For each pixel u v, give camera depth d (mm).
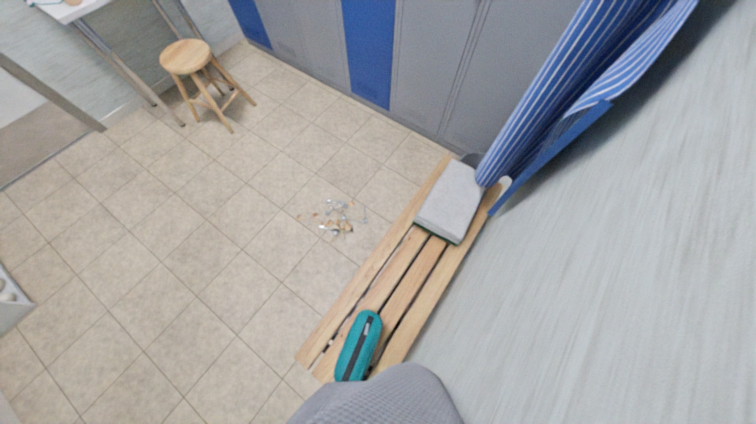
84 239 1446
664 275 192
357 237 1442
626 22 400
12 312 1225
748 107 215
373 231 1457
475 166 1439
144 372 1173
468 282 745
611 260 254
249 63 2075
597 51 435
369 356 714
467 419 317
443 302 905
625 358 181
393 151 1694
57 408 1118
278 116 1830
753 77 230
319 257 1395
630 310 200
